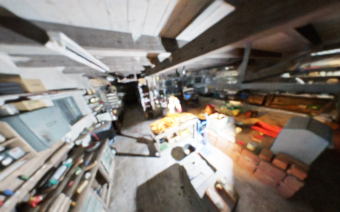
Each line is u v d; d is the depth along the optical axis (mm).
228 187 1051
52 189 951
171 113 2975
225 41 583
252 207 1155
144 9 625
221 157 1889
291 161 1118
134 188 1512
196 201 1187
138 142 2664
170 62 1342
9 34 576
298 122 1227
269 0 385
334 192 1204
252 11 439
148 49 1019
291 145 1164
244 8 463
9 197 750
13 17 565
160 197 1358
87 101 2512
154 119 4108
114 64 1561
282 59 3549
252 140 1649
